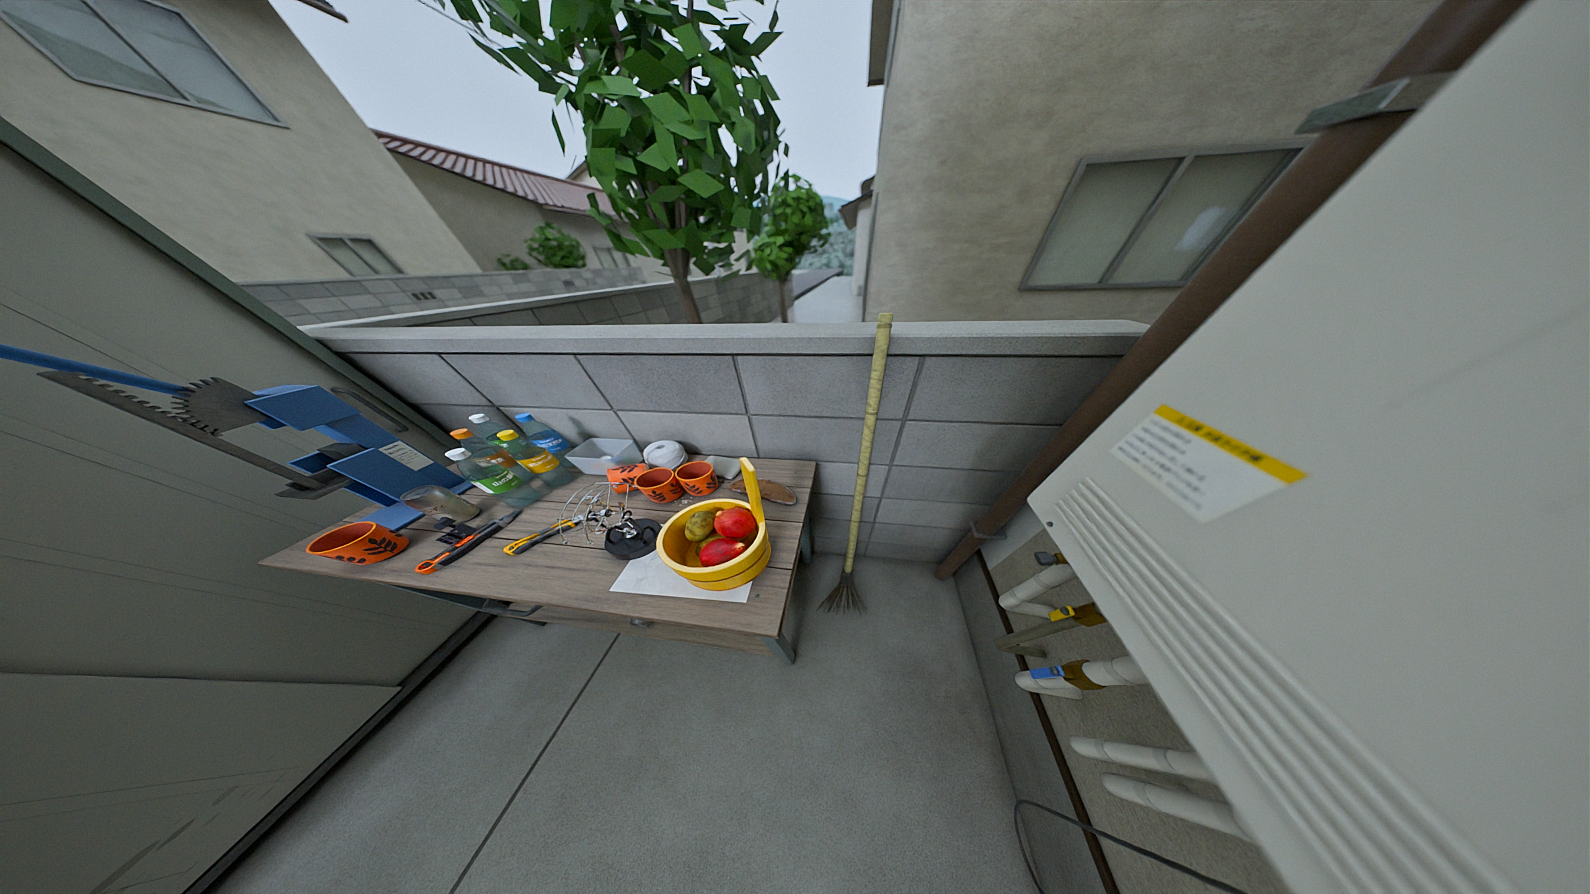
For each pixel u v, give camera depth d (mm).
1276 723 181
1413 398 149
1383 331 159
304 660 772
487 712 933
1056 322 573
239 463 665
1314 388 181
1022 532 832
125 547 565
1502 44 135
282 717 733
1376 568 154
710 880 665
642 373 693
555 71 1563
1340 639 163
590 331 663
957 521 1020
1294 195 309
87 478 532
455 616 1075
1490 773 124
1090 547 329
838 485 943
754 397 705
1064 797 605
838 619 1137
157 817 604
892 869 669
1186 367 251
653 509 693
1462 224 141
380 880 680
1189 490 240
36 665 510
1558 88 123
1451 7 230
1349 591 162
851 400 674
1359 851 152
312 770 785
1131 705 497
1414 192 154
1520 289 127
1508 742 121
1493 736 124
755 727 881
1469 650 130
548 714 924
